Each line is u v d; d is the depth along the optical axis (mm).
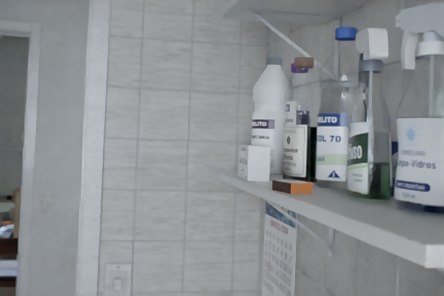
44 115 3281
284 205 758
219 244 1720
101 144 1654
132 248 1673
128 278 1661
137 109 1690
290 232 1432
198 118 1722
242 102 1749
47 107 3285
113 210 1667
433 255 424
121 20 1690
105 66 1664
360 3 1078
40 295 3242
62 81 3306
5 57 7003
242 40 1756
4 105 6981
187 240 1704
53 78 3297
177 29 1720
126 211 1674
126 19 1693
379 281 980
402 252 455
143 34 1701
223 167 1731
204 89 1729
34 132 3255
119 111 1680
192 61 1725
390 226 508
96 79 1658
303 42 1425
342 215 574
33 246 3245
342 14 1177
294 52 1490
